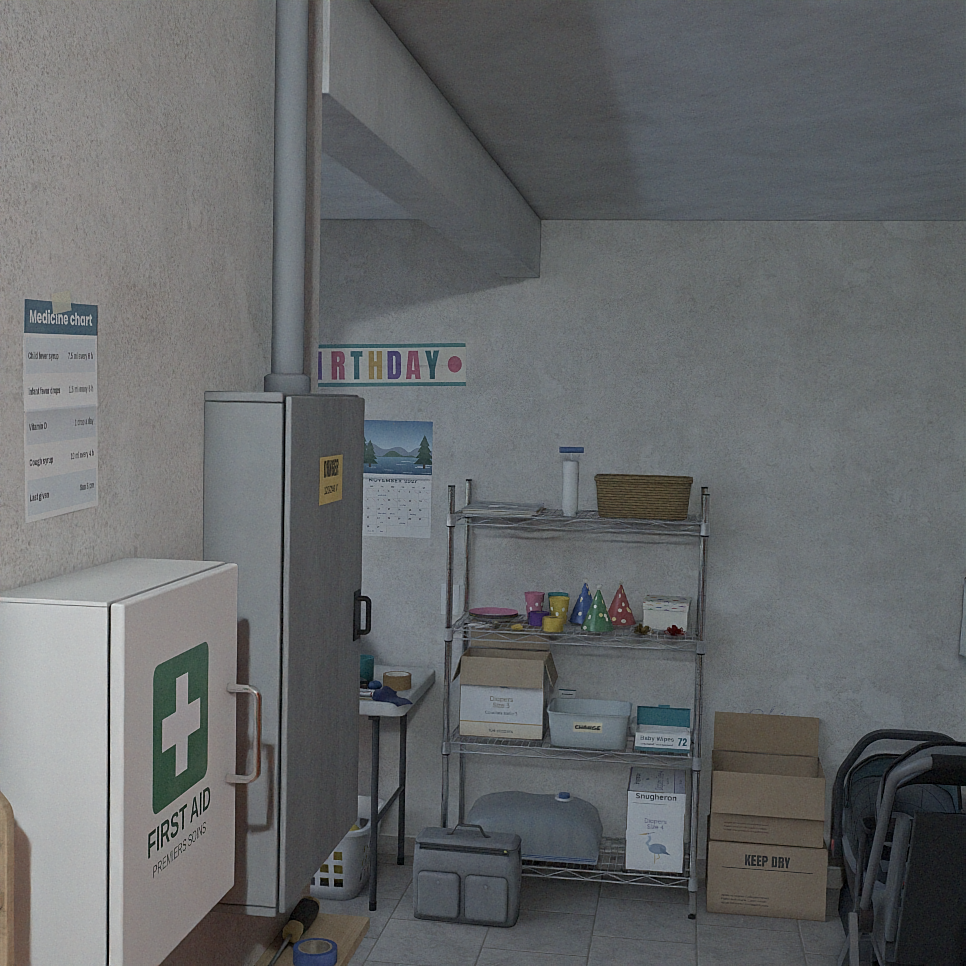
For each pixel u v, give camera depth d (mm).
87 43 1202
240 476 1520
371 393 4946
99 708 1043
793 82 2681
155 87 1357
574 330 4817
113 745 1043
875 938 3283
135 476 1339
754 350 4724
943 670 4693
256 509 1519
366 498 4970
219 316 1564
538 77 2689
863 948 4090
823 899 4474
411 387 4922
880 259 4639
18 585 1109
